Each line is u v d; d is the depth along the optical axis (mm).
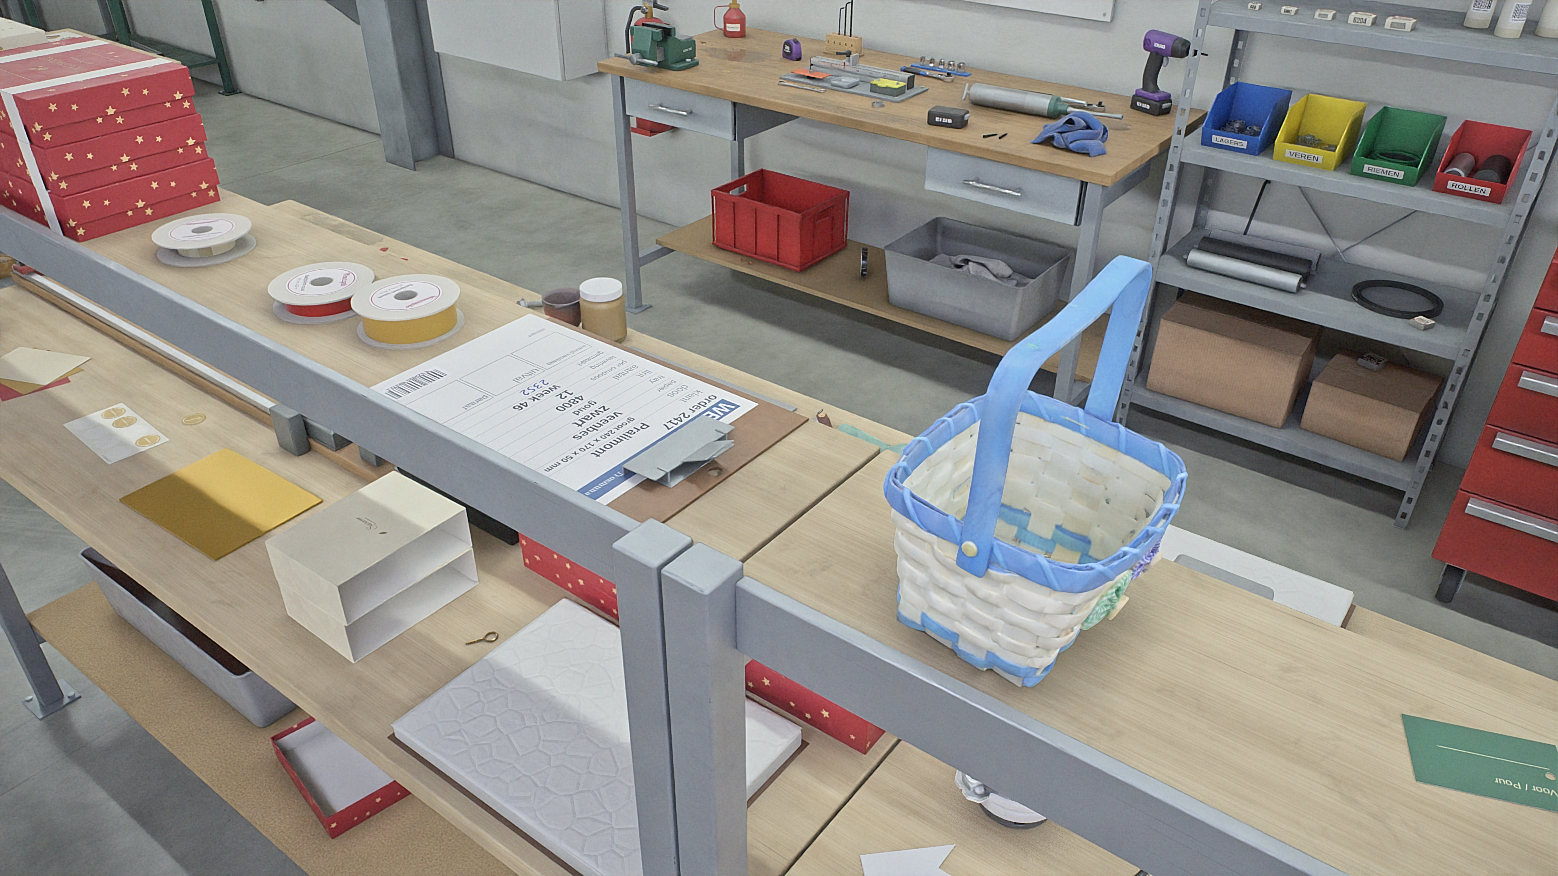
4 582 2282
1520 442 2458
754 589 722
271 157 5573
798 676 729
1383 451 3074
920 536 672
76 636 2323
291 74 6154
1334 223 3222
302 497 1581
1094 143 2909
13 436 1716
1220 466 3303
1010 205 3019
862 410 3554
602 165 4967
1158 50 3147
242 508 1557
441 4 4739
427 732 1190
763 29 4131
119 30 5937
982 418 589
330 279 1163
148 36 6935
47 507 1583
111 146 1283
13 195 1344
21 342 1976
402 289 1116
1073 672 717
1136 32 3327
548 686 1249
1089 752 609
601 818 1099
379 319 1063
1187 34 3242
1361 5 2851
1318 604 1380
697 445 916
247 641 1338
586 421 964
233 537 1502
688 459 891
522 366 1045
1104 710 689
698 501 872
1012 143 2989
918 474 728
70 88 1239
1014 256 3722
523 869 1087
